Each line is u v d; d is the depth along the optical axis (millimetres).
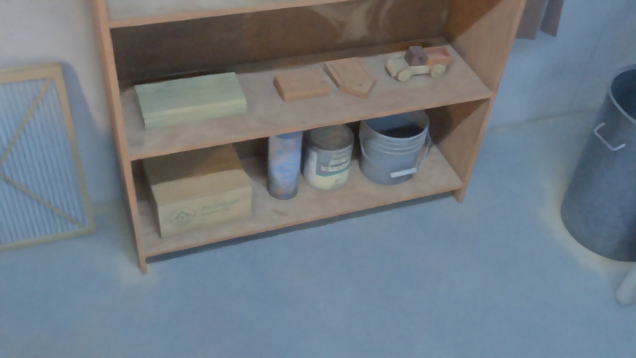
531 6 2408
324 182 2415
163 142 1928
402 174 2417
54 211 2240
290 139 2200
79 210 2283
